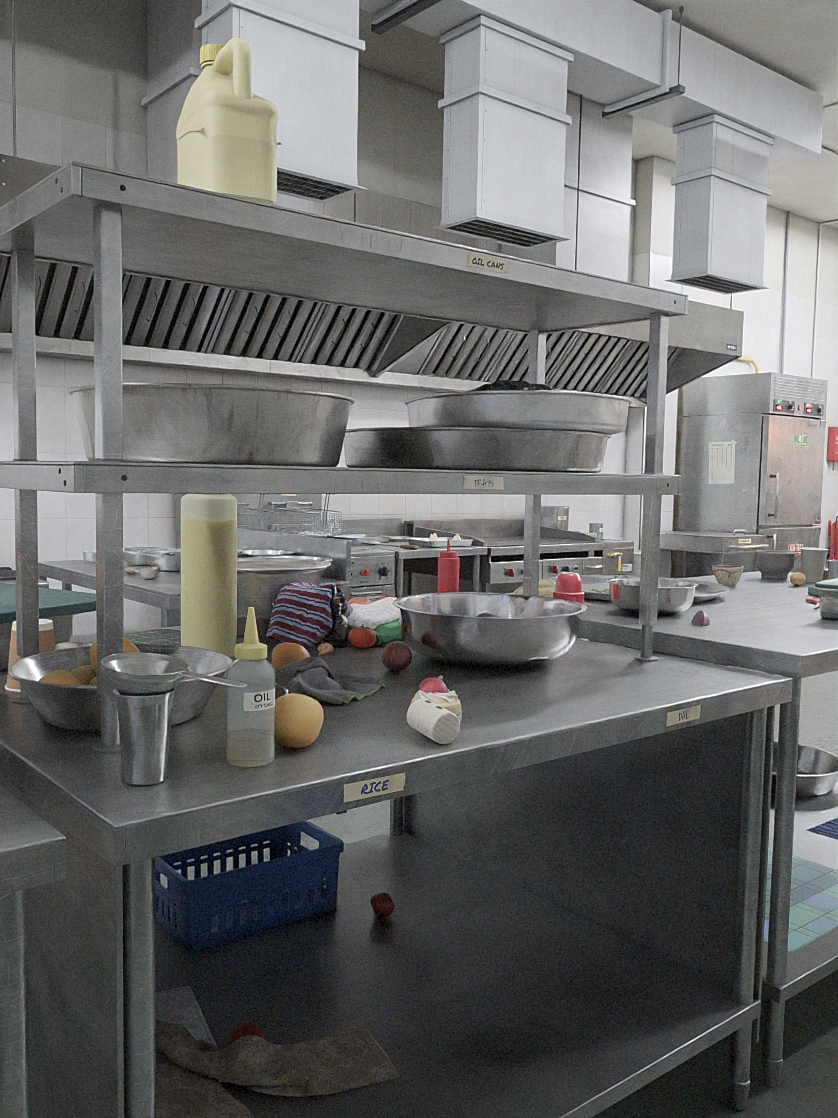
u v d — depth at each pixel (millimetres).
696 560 7235
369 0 3863
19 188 3402
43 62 4309
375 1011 1852
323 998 1894
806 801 3118
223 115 1469
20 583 1534
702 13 4678
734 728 1941
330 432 1544
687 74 4767
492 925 2216
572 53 4311
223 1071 1621
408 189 5620
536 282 1690
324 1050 1720
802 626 2258
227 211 1314
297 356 4978
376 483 1505
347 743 1352
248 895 2133
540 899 2357
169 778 1184
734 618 2369
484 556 5227
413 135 5614
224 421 1417
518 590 2658
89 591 4616
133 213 1278
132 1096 1094
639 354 6364
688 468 7259
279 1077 1617
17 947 996
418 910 2285
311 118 3519
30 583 1542
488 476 1652
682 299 1950
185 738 1363
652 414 1976
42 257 1555
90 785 1152
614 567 5837
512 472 1687
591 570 5708
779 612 2493
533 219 4254
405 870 2515
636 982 1976
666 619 2330
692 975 2008
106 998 1090
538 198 4263
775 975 1978
